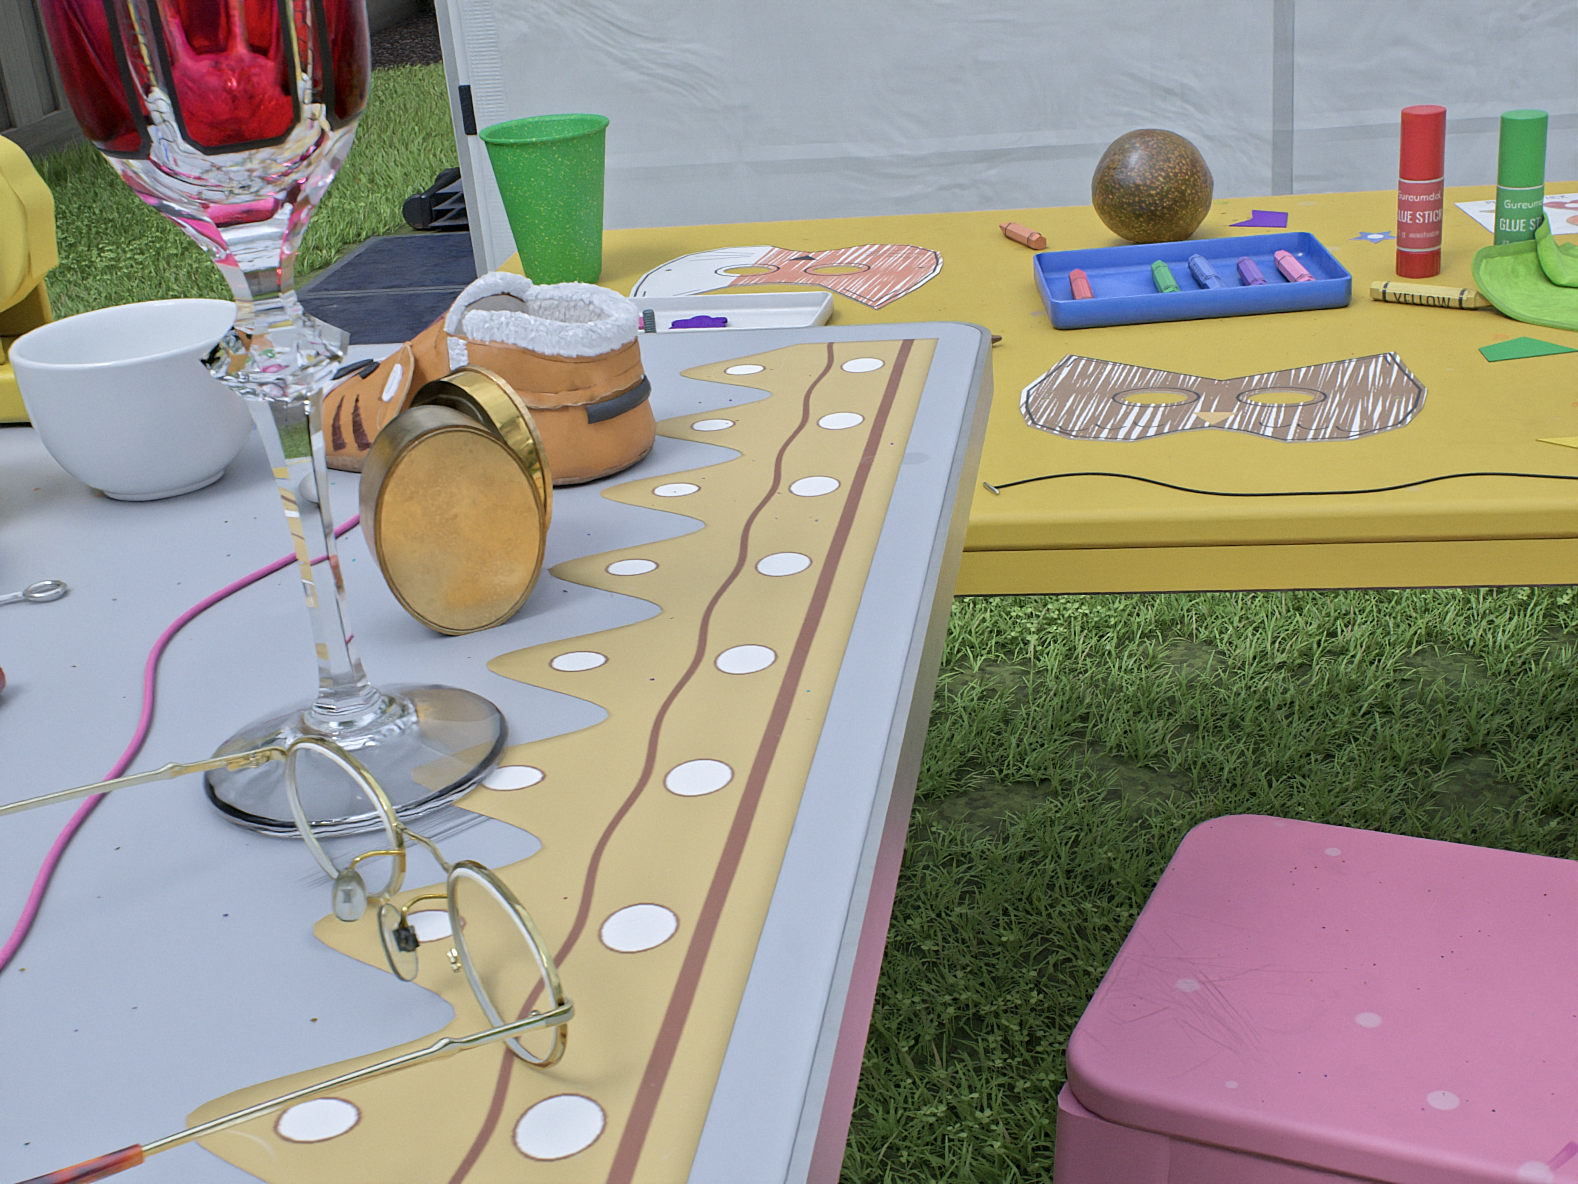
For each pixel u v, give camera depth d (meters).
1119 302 1.154
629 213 2.048
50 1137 0.354
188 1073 0.368
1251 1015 0.885
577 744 0.474
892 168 1.988
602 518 0.610
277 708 0.507
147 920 0.418
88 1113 0.359
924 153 1.977
